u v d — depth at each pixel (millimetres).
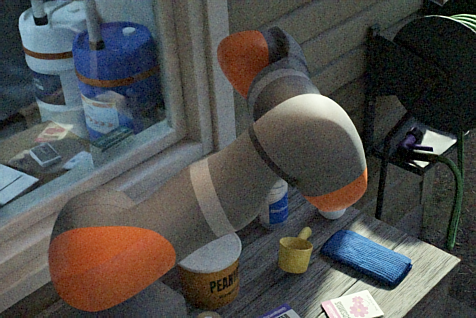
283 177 1198
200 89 1798
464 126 2191
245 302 1685
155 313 1392
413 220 3034
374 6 2235
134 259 1193
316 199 1229
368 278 1726
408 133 2511
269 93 1348
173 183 1236
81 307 1219
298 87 1343
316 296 1688
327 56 2128
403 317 1628
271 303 1678
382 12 2262
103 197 1277
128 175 1777
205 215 1212
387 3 2271
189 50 1740
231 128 1913
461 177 2329
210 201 1207
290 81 1350
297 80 1356
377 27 2230
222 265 1599
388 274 1708
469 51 2067
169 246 1214
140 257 1196
